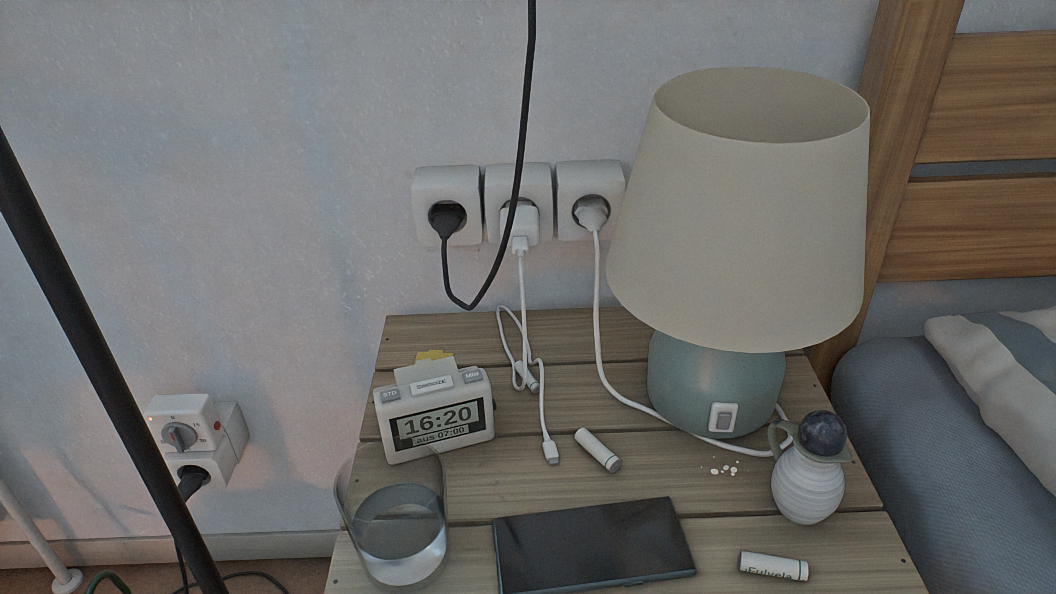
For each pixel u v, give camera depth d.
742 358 0.599
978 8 0.650
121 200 0.747
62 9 0.635
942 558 0.594
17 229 0.467
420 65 0.670
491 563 0.553
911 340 0.772
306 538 1.079
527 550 0.551
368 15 0.643
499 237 0.727
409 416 0.604
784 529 0.570
